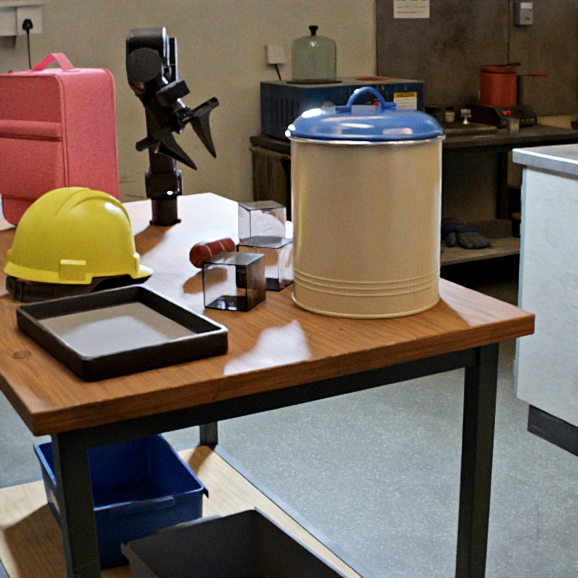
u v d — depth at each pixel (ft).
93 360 4.403
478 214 18.016
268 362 4.660
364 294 5.233
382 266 5.197
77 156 7.064
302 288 5.427
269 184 14.632
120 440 4.493
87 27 13.906
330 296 5.292
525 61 17.701
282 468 10.078
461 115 15.954
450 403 11.635
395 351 4.918
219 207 8.147
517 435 10.726
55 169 6.997
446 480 9.753
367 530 8.845
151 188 7.370
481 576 5.785
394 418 11.250
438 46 16.744
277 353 4.777
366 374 5.060
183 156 5.854
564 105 18.372
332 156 5.085
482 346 5.357
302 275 5.406
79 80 6.984
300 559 6.400
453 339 5.076
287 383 4.663
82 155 7.096
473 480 5.568
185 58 14.726
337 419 11.251
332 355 4.751
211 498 8.051
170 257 6.585
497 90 16.348
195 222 7.611
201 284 5.949
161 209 7.470
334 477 9.870
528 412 10.762
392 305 5.267
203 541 6.688
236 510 7.854
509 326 5.240
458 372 12.598
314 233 5.261
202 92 14.984
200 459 8.753
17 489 8.171
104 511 6.840
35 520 7.665
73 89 6.935
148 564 6.496
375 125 5.036
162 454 7.989
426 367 5.235
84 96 7.019
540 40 17.760
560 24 17.902
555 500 9.273
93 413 4.232
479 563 5.748
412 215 5.183
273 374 4.616
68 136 6.976
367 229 5.140
